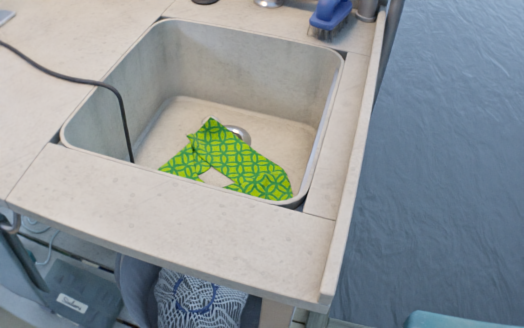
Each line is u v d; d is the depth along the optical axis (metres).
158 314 1.007
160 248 0.442
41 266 1.067
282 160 0.758
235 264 0.436
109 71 0.636
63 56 0.659
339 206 0.477
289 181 0.723
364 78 0.659
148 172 0.509
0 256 0.577
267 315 0.527
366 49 0.715
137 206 0.475
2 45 0.684
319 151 0.550
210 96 0.835
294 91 0.779
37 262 1.074
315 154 0.546
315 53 0.721
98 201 0.476
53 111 0.571
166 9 0.771
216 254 0.442
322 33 0.733
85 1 0.788
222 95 0.826
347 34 0.743
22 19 0.746
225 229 0.464
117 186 0.492
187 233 0.457
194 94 0.842
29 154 0.515
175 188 0.496
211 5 0.784
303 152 0.773
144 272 1.024
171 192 0.492
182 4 0.783
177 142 0.771
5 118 0.557
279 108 0.811
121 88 0.677
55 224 0.459
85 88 0.606
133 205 0.476
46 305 0.667
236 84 0.802
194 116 0.819
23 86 0.606
